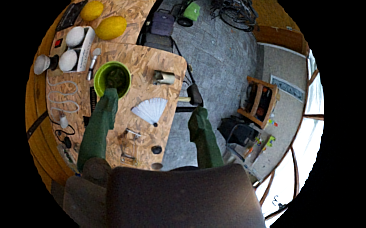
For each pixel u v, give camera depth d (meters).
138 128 0.345
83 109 0.225
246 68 1.941
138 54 0.246
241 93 2.197
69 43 0.065
